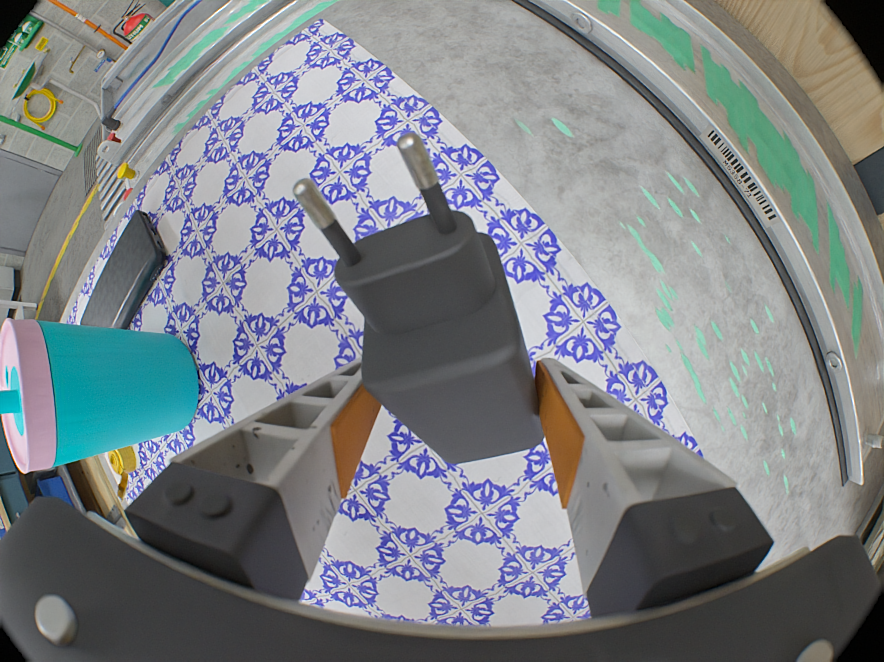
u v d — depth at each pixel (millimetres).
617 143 176
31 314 1633
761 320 159
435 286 66
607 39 160
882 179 91
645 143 173
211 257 214
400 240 67
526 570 177
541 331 181
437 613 185
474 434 90
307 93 207
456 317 73
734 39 153
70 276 1478
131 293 212
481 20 190
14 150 965
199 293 215
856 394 125
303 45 211
